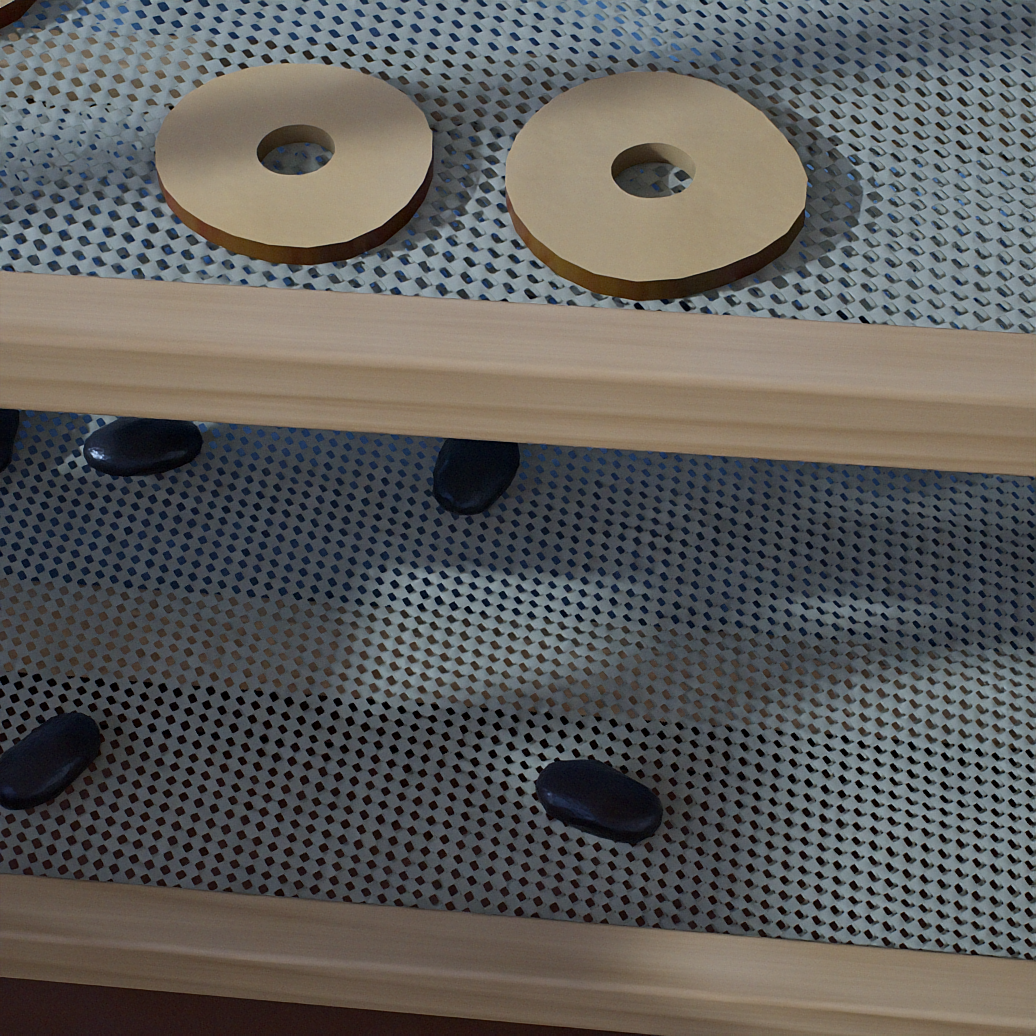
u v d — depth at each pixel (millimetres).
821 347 538
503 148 605
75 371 553
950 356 535
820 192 592
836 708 779
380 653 795
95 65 629
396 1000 716
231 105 610
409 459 846
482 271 579
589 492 837
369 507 833
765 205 581
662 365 536
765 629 796
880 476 834
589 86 609
